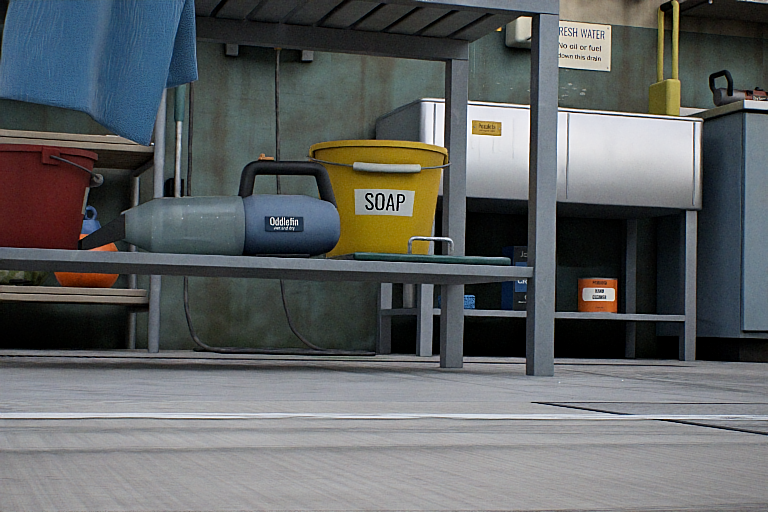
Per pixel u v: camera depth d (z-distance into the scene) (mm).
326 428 1082
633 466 823
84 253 2329
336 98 4812
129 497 622
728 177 4686
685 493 687
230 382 1951
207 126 4672
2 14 2755
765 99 4677
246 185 2496
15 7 2228
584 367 3348
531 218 2589
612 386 2124
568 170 4480
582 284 4682
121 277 4564
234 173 4693
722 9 5123
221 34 2885
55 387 1686
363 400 1528
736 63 5294
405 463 809
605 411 1398
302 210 2493
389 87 4872
